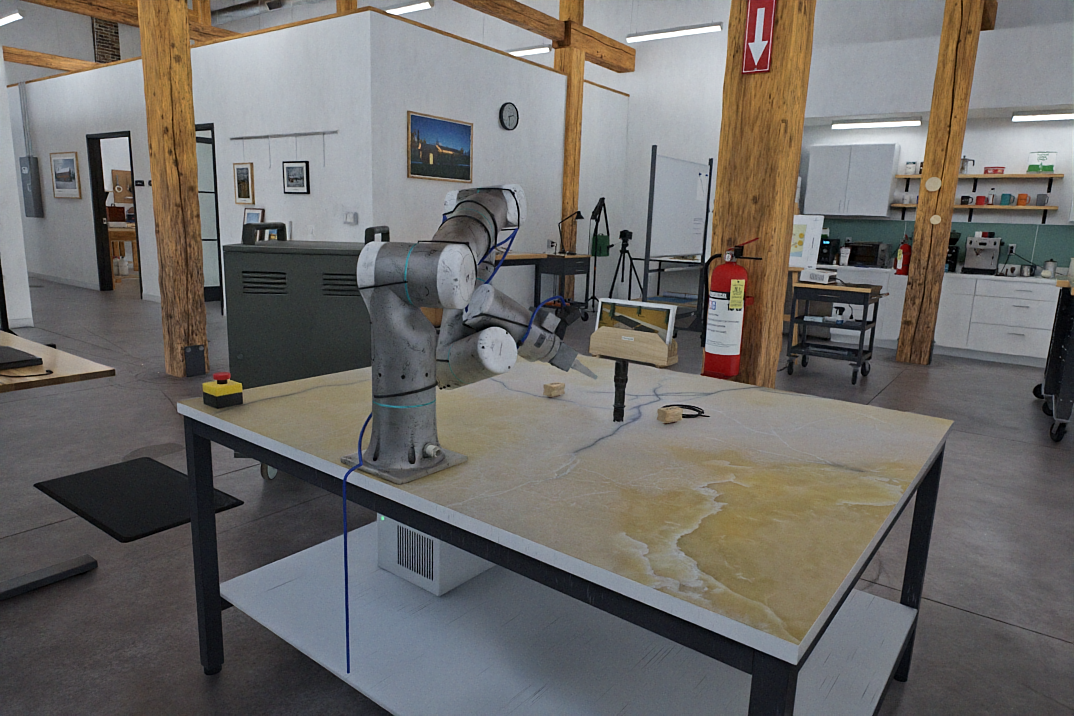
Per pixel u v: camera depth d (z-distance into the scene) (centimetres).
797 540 110.0
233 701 178.7
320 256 291.2
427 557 188.6
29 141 1062.5
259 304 293.0
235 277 289.9
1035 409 511.2
